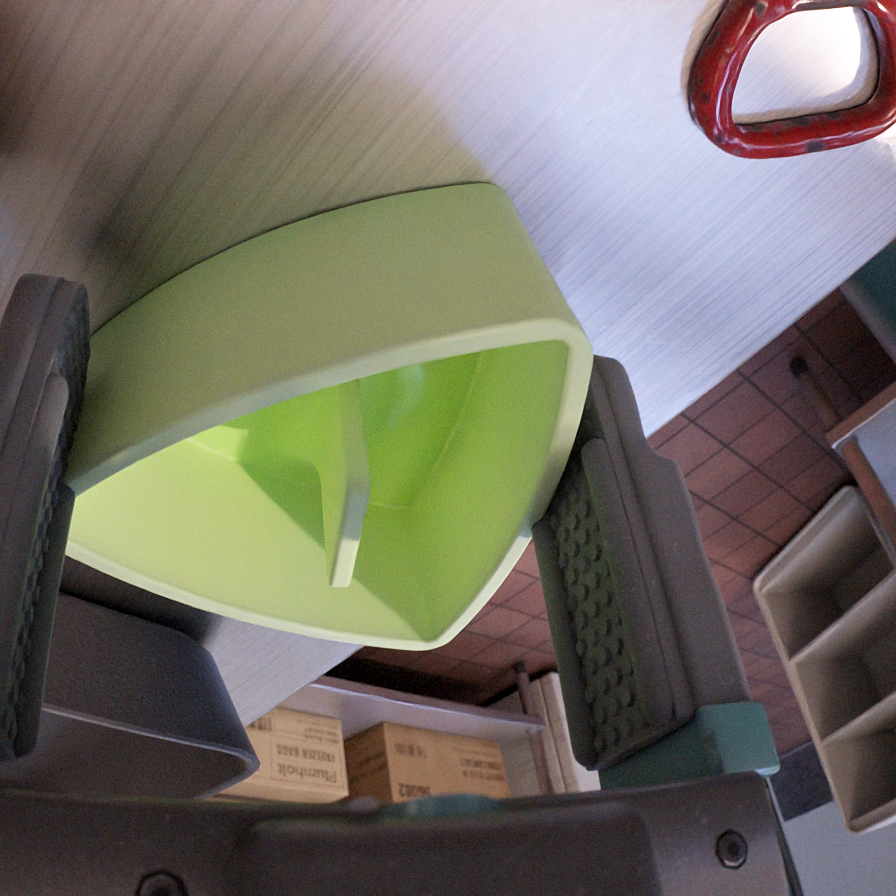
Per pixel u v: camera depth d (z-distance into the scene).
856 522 2.024
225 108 0.116
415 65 0.116
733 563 2.184
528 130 0.128
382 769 1.965
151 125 0.115
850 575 2.284
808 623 2.218
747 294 0.165
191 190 0.126
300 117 0.119
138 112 0.113
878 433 1.381
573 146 0.131
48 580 0.102
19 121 0.109
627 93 0.124
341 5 0.106
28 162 0.115
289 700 1.850
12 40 0.098
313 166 0.127
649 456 0.123
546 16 0.112
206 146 0.120
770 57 0.121
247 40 0.108
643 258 0.153
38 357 0.099
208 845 0.060
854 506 1.950
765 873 0.074
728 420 1.657
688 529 0.117
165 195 0.126
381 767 1.971
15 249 0.127
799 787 4.191
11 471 0.087
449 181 0.133
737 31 0.111
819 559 2.155
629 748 0.105
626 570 0.109
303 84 0.115
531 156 0.132
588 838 0.050
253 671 0.266
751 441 1.732
